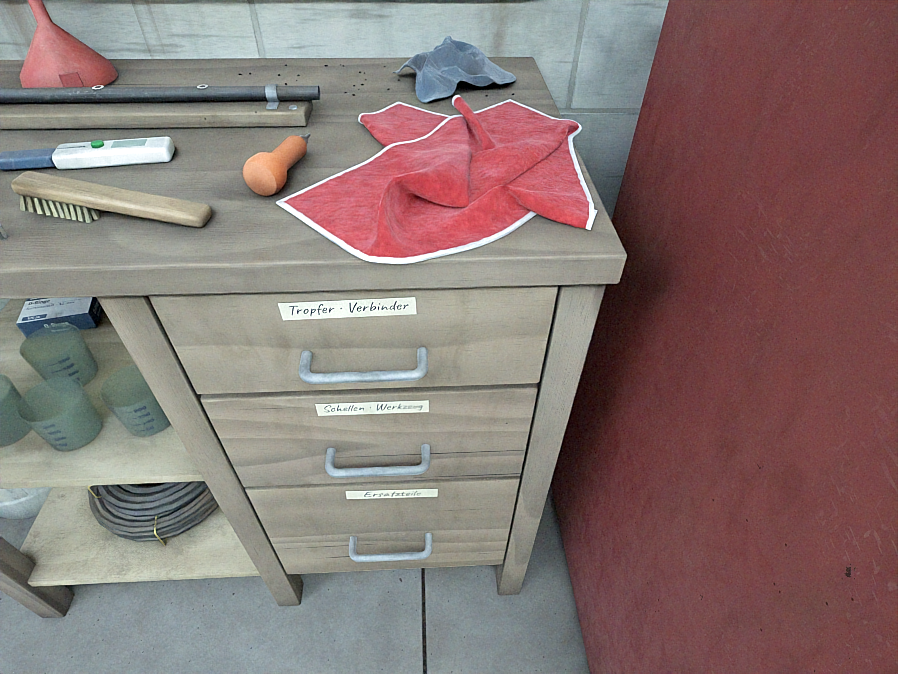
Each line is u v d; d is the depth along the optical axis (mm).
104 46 830
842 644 355
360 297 513
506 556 957
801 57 377
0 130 637
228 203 530
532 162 571
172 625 1042
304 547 882
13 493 1125
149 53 840
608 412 797
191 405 616
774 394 417
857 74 329
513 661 1006
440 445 695
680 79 551
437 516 831
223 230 497
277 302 512
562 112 941
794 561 399
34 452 758
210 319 523
